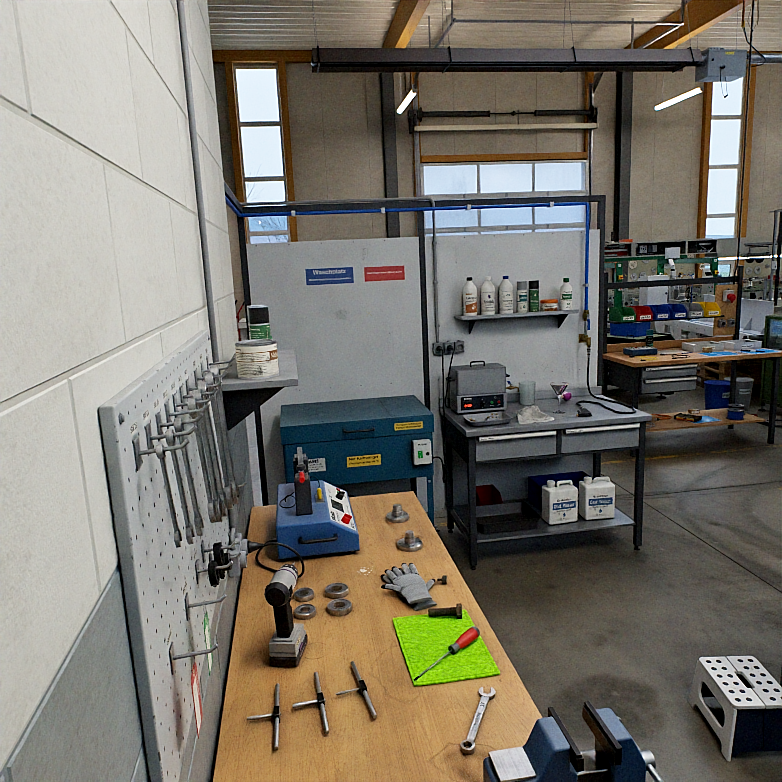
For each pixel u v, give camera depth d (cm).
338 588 199.8
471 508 382.6
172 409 110.8
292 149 1438.5
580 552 407.0
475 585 372.0
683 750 242.6
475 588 368.6
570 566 389.4
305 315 409.1
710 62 1015.8
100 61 88.4
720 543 410.5
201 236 173.0
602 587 363.3
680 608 338.4
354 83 1432.9
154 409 96.3
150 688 82.6
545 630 324.2
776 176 1630.9
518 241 421.7
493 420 377.9
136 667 81.7
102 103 87.8
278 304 405.2
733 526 434.5
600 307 439.6
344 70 973.3
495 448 377.8
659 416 642.3
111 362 82.7
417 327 421.9
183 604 107.5
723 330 646.2
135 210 103.1
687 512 461.0
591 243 429.7
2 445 50.6
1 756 46.7
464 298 411.1
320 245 402.5
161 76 136.8
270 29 1273.2
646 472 547.9
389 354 422.4
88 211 77.8
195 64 200.7
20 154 58.5
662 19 1333.2
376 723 141.4
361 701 148.7
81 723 62.9
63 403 64.6
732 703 235.0
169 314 125.5
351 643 171.6
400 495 278.6
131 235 99.0
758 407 749.7
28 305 57.7
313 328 411.4
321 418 362.3
